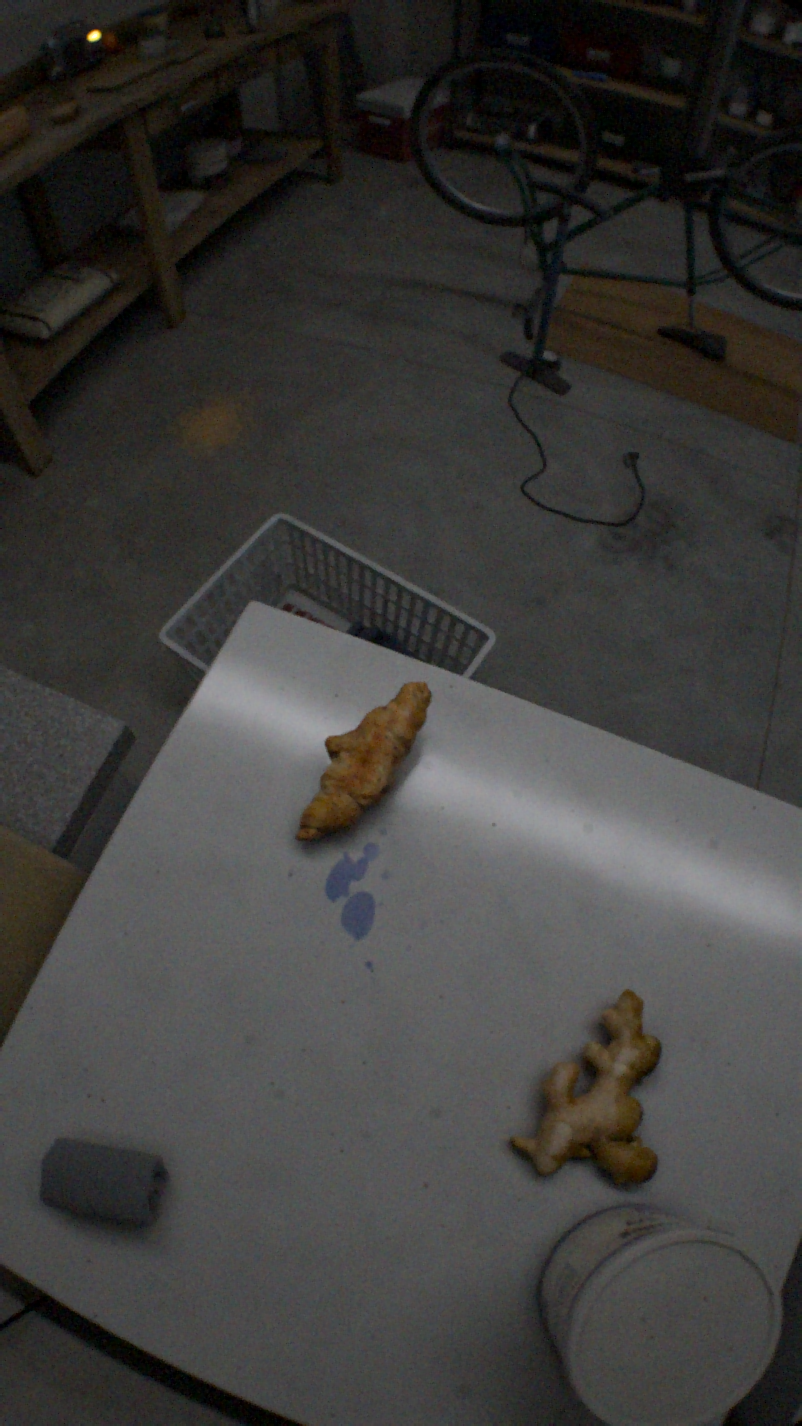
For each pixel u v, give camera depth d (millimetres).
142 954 558
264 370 2290
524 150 3011
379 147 3056
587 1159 487
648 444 2140
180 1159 487
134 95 1616
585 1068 518
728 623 1844
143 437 2156
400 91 2874
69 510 2026
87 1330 543
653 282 2230
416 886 584
